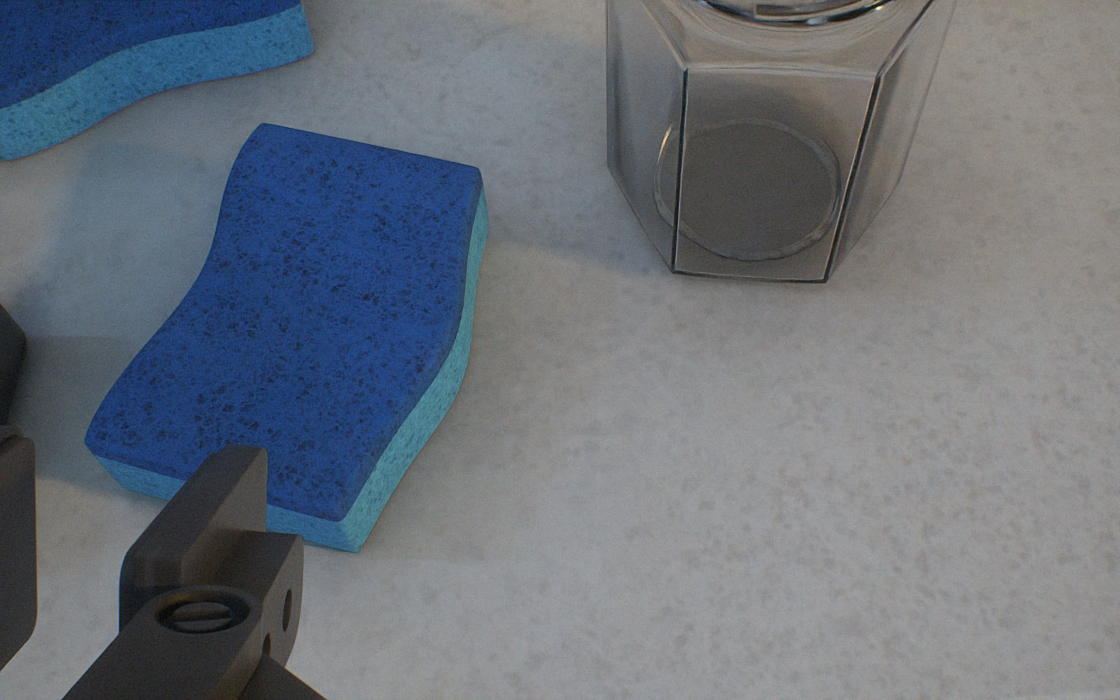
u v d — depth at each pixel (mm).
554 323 309
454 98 352
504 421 295
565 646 265
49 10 342
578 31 363
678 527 278
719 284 313
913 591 267
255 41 350
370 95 354
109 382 308
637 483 285
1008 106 338
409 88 355
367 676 265
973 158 329
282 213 299
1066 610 263
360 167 305
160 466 266
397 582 275
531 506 283
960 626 263
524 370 303
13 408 306
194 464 264
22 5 344
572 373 301
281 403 271
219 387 274
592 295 313
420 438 286
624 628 267
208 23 341
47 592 279
